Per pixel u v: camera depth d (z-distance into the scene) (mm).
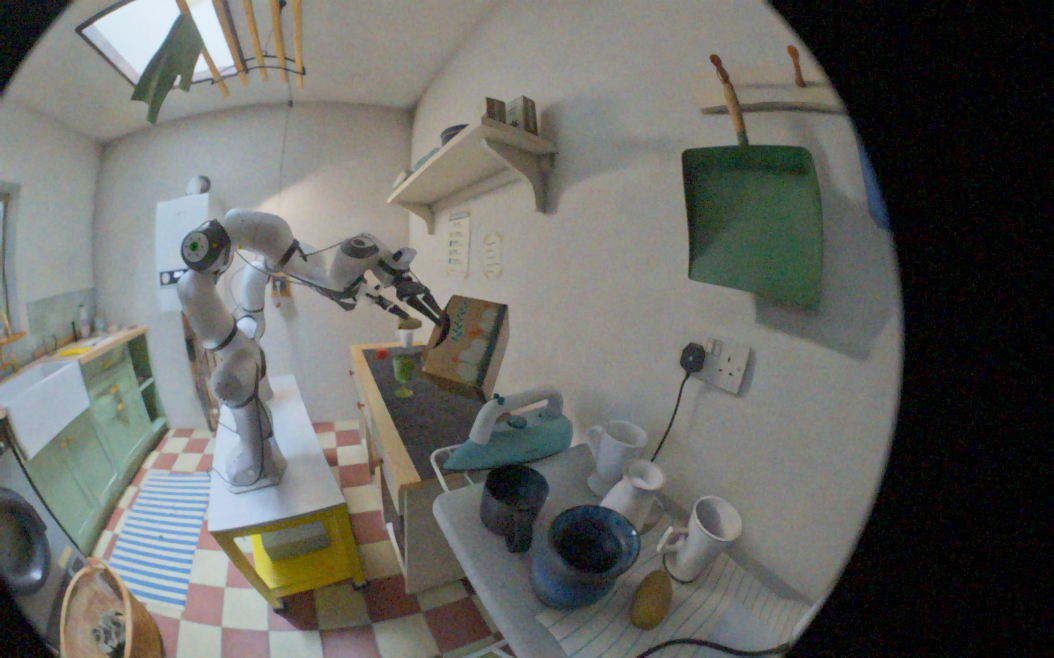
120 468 852
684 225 319
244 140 1319
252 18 324
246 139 1322
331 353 1944
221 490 571
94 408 747
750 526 142
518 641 148
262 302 1045
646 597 127
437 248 1440
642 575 179
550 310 712
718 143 191
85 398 668
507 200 835
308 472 721
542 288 735
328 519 942
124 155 922
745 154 130
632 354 470
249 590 655
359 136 1585
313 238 1695
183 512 917
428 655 508
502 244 898
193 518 909
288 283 1699
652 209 378
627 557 153
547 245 694
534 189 647
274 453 673
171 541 714
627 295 474
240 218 523
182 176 1220
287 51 805
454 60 965
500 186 843
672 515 252
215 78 512
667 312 385
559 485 384
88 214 874
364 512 1228
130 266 1219
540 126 612
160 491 979
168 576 530
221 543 450
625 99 336
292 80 1090
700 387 316
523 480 350
